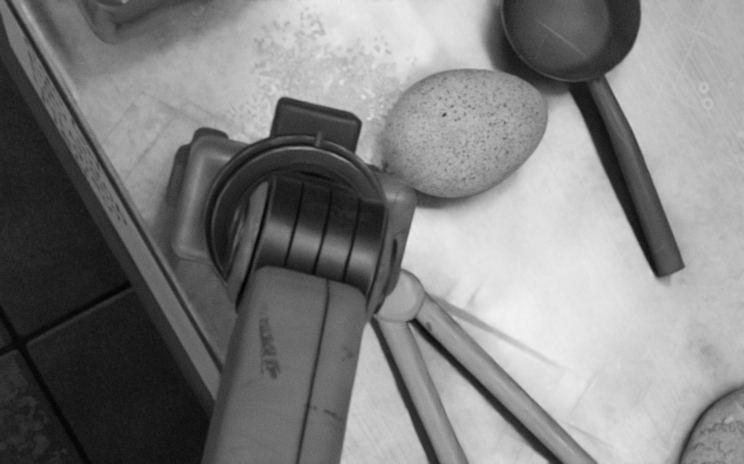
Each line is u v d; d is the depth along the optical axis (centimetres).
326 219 67.7
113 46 94.2
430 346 95.8
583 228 98.6
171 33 95.0
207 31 95.5
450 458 93.3
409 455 94.8
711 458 96.4
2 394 169.9
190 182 77.7
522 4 99.0
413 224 96.5
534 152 98.6
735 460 96.5
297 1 96.8
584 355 97.7
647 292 98.9
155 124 94.2
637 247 99.2
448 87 92.6
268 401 62.0
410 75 97.6
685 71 101.2
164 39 94.9
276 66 96.0
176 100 94.6
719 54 101.8
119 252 158.8
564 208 98.5
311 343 63.8
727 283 100.0
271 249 66.7
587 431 97.1
